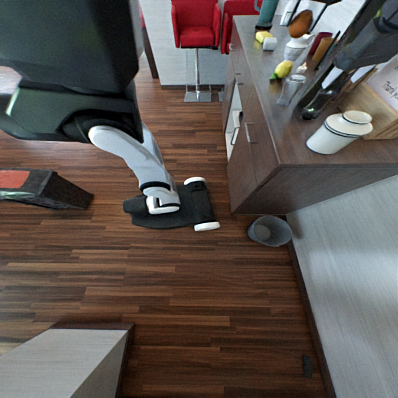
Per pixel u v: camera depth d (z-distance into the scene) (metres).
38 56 0.176
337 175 0.494
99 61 0.188
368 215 0.588
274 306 0.950
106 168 1.522
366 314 0.592
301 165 0.417
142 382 0.798
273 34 0.898
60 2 0.138
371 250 0.577
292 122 0.492
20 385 0.517
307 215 0.931
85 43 0.169
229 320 0.919
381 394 0.541
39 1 0.136
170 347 0.863
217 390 0.781
